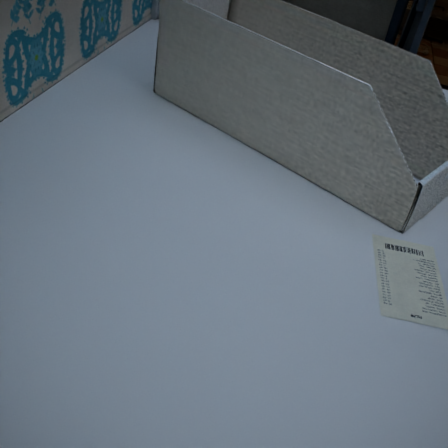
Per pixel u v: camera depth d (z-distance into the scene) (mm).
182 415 395
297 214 614
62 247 512
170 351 438
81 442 366
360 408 424
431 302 533
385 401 433
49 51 730
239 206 609
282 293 511
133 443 372
